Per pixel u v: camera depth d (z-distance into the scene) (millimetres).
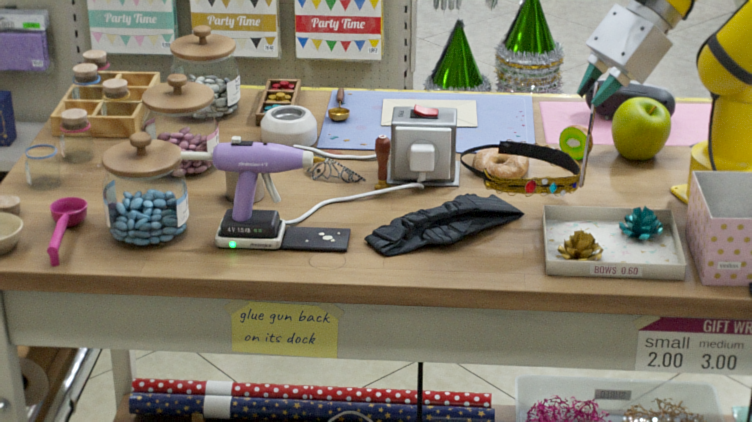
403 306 1853
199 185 2065
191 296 1825
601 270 1806
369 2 3788
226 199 2022
